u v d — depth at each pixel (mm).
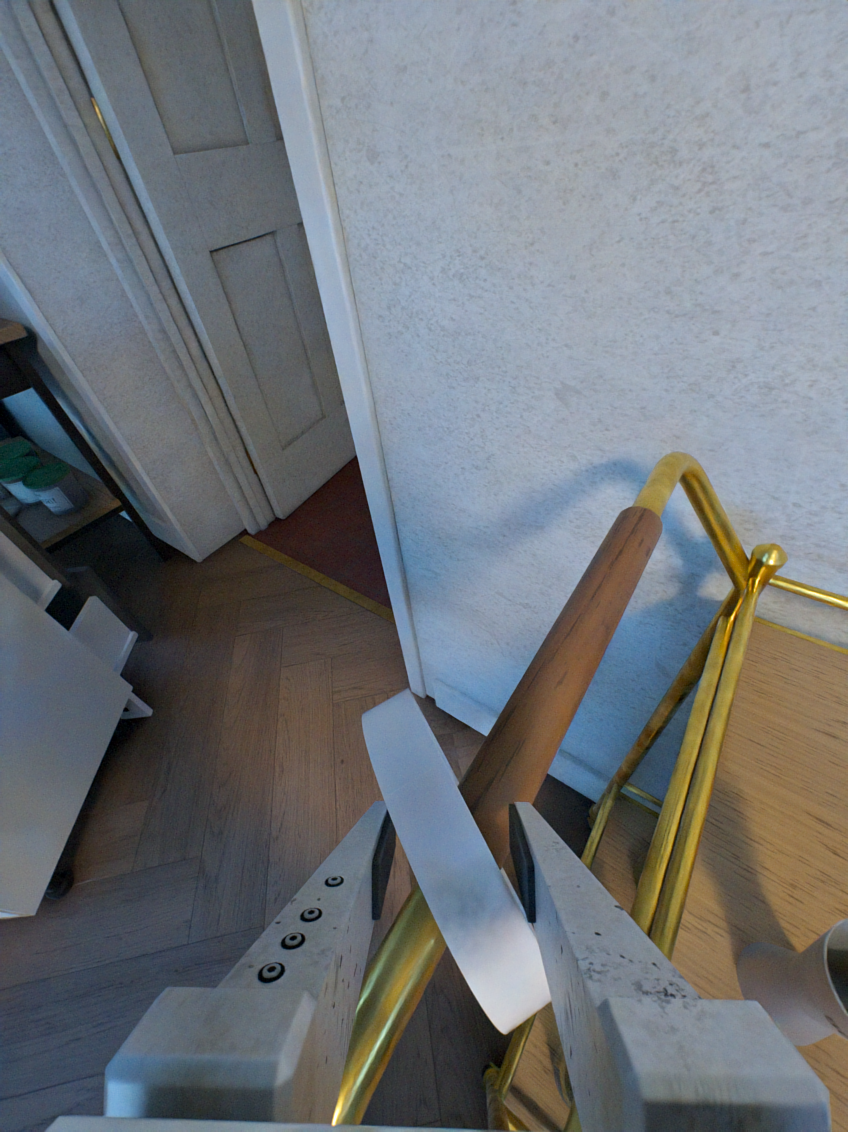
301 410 1578
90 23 814
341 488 1767
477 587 688
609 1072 53
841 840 264
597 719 733
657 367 351
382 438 593
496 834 149
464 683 944
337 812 940
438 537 663
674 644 529
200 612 1368
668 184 282
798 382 307
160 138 960
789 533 374
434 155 346
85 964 798
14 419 1830
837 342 283
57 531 1250
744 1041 52
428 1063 682
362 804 947
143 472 1265
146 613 1383
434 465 569
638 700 637
